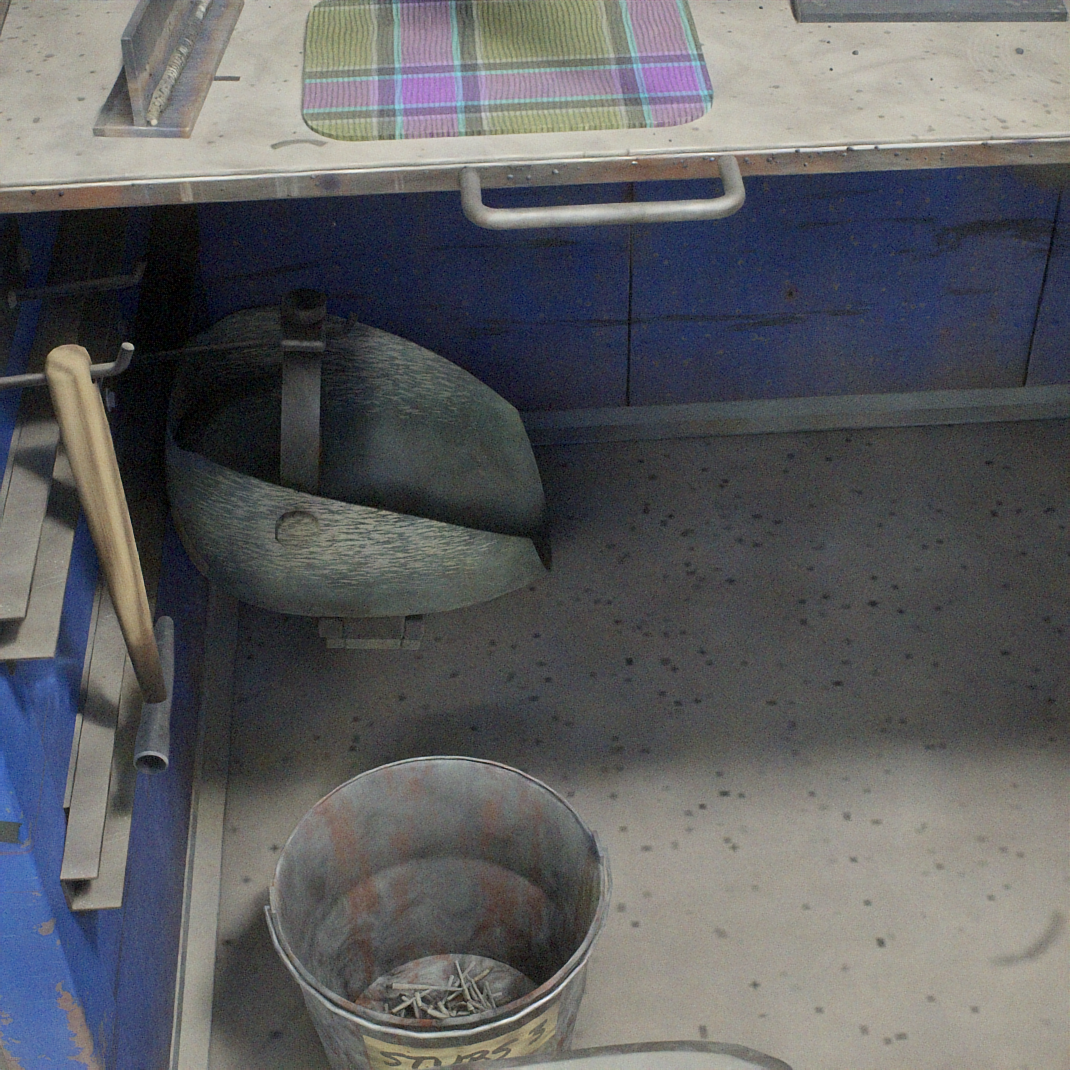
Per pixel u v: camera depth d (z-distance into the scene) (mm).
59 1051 1250
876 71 1006
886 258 2101
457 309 2110
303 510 1399
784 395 2221
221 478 1395
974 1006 1640
